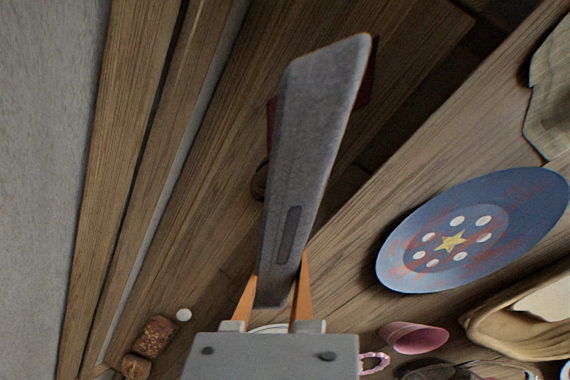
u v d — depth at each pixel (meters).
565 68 0.229
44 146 0.297
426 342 0.394
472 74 0.246
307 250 0.403
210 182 0.563
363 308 0.440
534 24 0.220
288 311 0.490
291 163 0.090
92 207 0.384
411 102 0.608
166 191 0.593
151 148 0.403
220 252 0.668
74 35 0.245
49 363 0.766
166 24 0.274
